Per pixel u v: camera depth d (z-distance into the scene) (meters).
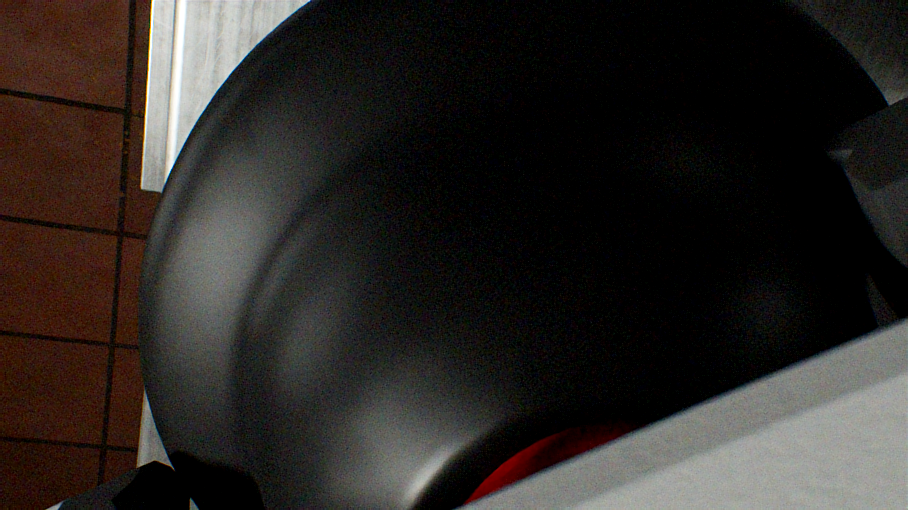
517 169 0.080
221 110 0.095
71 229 1.243
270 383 0.086
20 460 1.363
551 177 0.078
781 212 0.083
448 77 0.088
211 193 0.095
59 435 1.353
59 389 1.327
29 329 1.290
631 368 0.070
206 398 0.100
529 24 0.089
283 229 0.091
